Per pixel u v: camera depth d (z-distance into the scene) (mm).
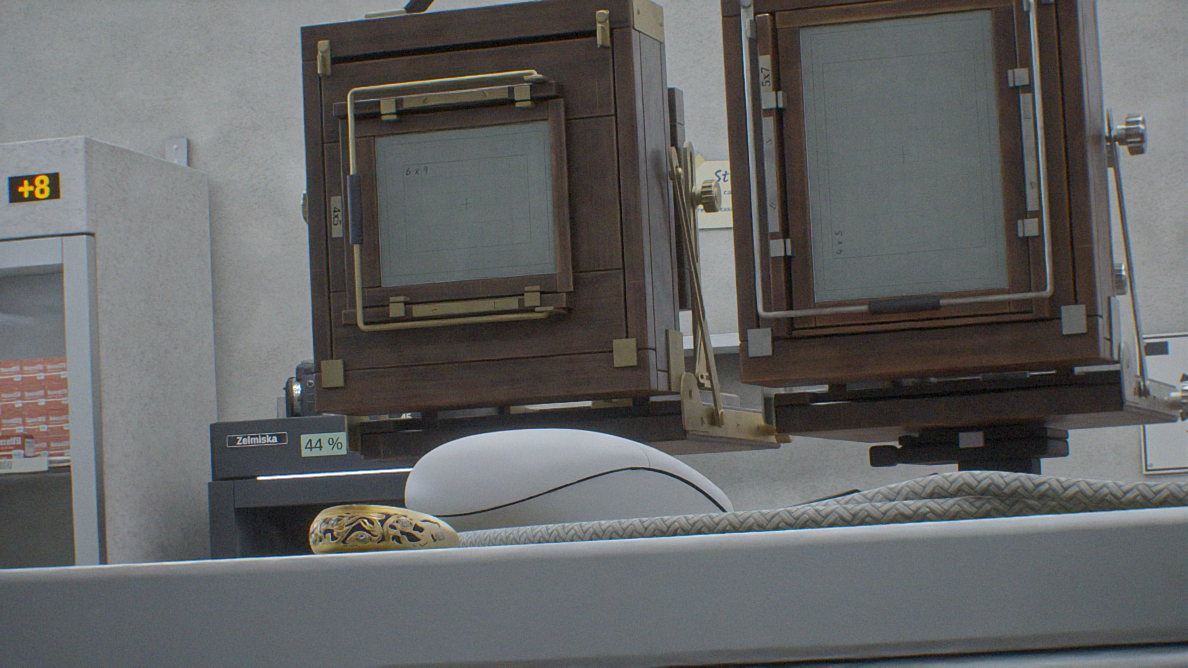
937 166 1929
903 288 1932
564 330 2005
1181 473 4852
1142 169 4893
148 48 5308
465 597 286
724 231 5050
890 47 1942
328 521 418
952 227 1925
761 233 1969
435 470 574
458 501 567
